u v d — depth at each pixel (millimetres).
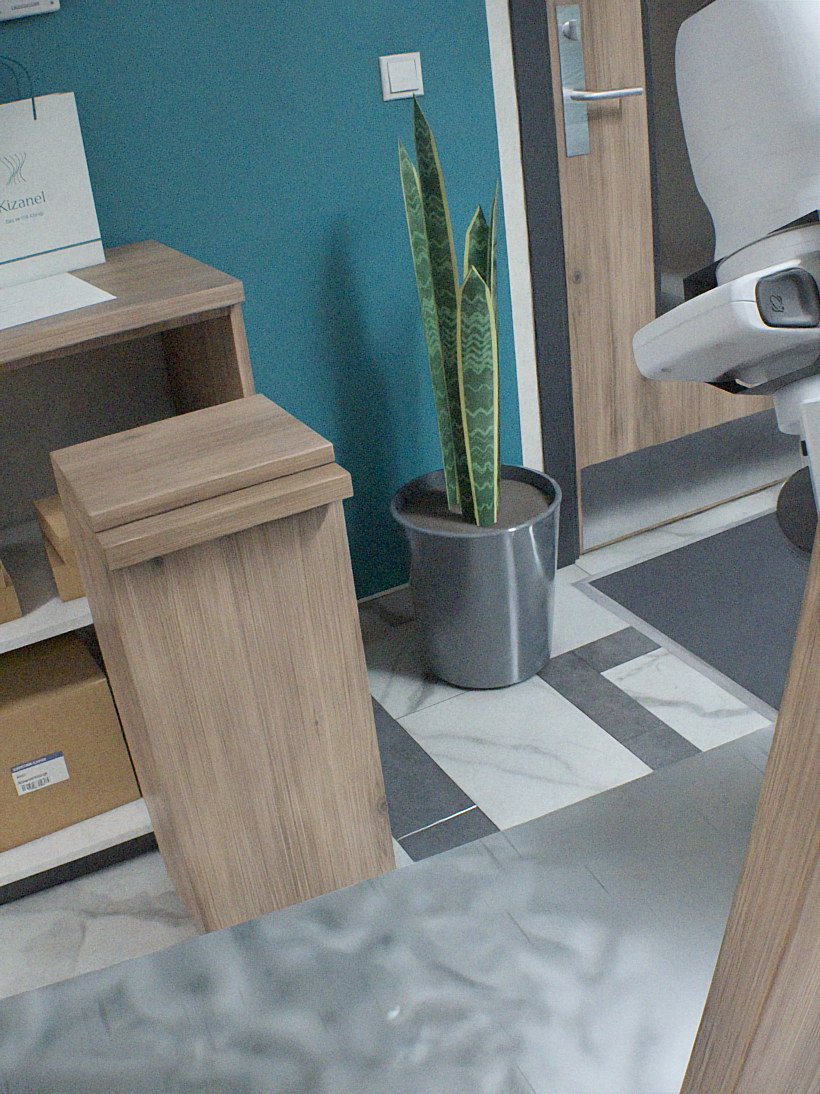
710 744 1920
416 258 1914
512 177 2123
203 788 1452
